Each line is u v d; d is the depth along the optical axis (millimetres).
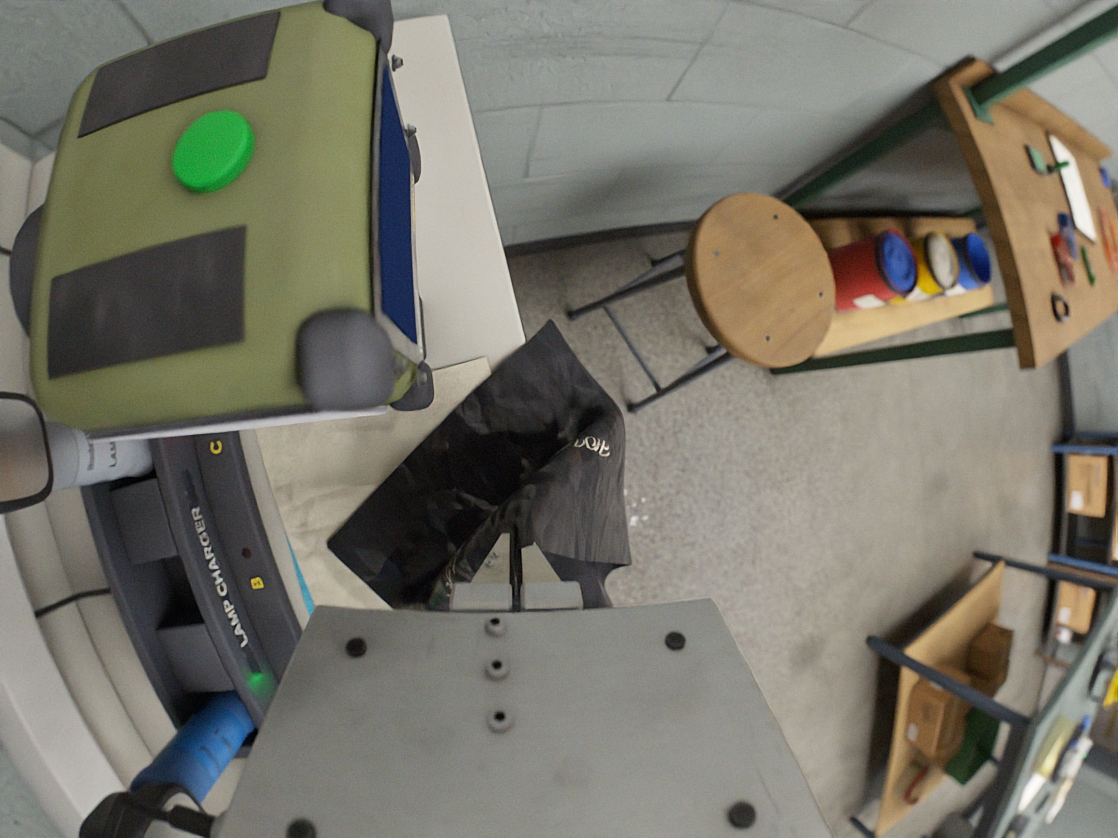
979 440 1633
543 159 701
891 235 924
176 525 205
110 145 60
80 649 206
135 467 195
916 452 1512
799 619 1379
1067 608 1694
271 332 70
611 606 325
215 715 189
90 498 178
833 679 1424
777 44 445
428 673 93
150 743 228
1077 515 1802
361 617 108
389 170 101
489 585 131
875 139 705
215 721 184
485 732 79
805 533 1381
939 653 1325
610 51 445
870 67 487
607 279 1253
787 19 392
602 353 1246
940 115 536
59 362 58
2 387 188
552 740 78
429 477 281
